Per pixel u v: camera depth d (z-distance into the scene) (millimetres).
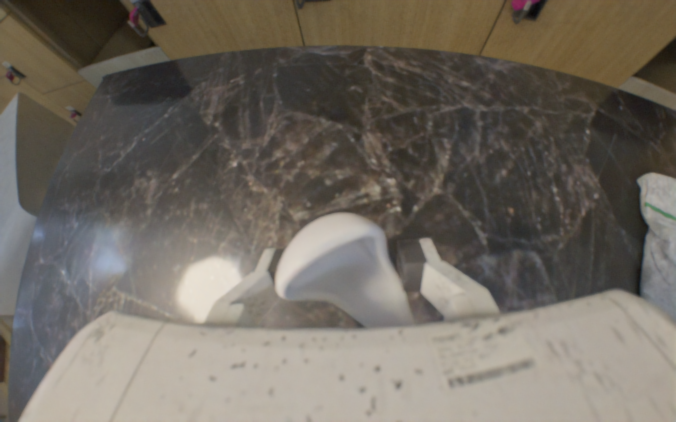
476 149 295
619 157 269
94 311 271
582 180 265
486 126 305
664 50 448
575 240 243
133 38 764
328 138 320
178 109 374
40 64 535
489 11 370
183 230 298
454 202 275
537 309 52
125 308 269
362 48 374
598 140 281
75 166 369
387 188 289
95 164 361
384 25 452
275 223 289
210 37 513
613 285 217
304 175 306
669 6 196
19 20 360
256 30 493
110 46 691
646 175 238
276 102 351
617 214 244
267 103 352
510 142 294
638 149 269
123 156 356
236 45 538
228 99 365
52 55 508
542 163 279
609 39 321
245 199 303
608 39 322
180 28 482
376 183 293
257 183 309
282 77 368
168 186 323
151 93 401
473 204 272
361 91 342
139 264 288
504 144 293
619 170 262
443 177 287
